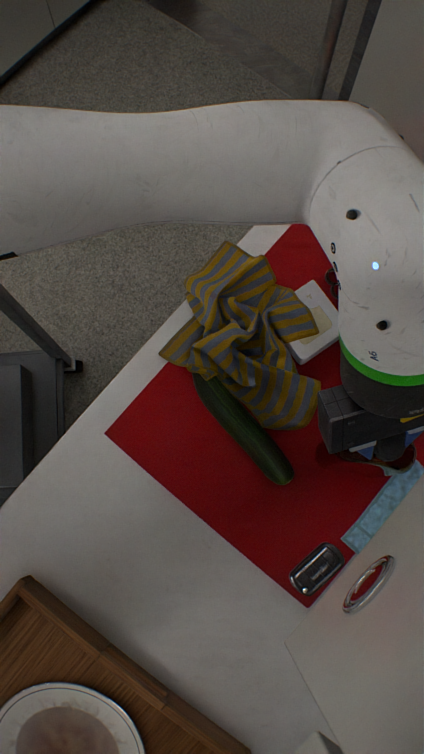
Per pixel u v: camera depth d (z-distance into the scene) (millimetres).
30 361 1618
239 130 474
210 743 751
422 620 219
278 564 857
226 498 871
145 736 808
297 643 334
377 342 482
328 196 475
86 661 825
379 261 428
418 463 869
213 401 856
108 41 2020
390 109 725
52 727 802
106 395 894
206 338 864
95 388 1829
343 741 195
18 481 1469
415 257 413
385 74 678
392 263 422
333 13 693
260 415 854
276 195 495
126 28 2029
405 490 865
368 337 485
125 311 1865
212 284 893
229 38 2018
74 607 848
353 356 520
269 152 477
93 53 2012
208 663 836
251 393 892
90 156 446
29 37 1849
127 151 456
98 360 1842
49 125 440
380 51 651
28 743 798
